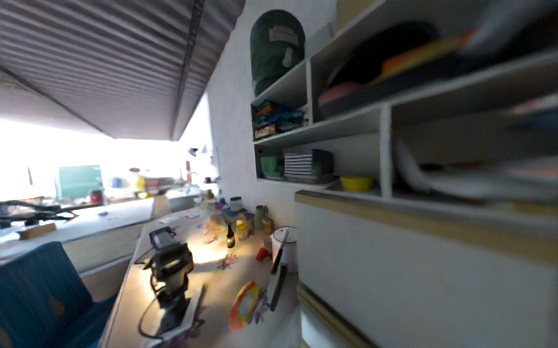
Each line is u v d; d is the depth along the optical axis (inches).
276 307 18.46
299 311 19.82
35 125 114.84
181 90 77.98
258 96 23.71
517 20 5.47
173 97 90.41
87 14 39.71
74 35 44.98
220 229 40.37
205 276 24.26
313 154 17.58
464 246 7.25
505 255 6.37
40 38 45.65
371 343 11.45
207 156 96.26
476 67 8.39
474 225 7.09
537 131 10.99
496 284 6.63
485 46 7.07
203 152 104.59
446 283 7.88
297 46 19.37
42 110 90.80
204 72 68.48
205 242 35.31
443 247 7.82
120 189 180.73
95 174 165.24
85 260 58.22
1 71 53.25
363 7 13.99
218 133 72.62
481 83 7.86
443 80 8.01
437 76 7.88
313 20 24.88
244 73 45.57
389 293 10.10
